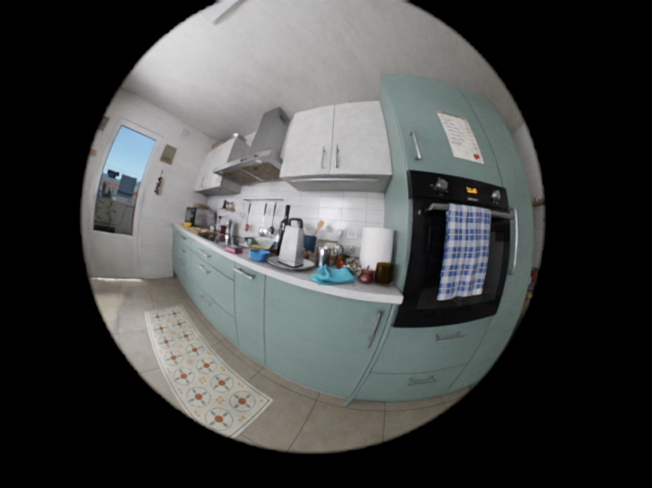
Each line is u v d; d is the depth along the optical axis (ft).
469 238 0.743
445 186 1.015
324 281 1.480
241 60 1.867
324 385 1.159
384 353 1.040
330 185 3.245
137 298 1.445
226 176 4.119
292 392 1.228
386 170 2.186
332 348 1.306
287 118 4.648
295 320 1.569
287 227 2.112
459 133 1.005
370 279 1.462
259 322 1.783
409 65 1.505
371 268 1.595
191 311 2.730
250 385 1.172
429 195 1.146
